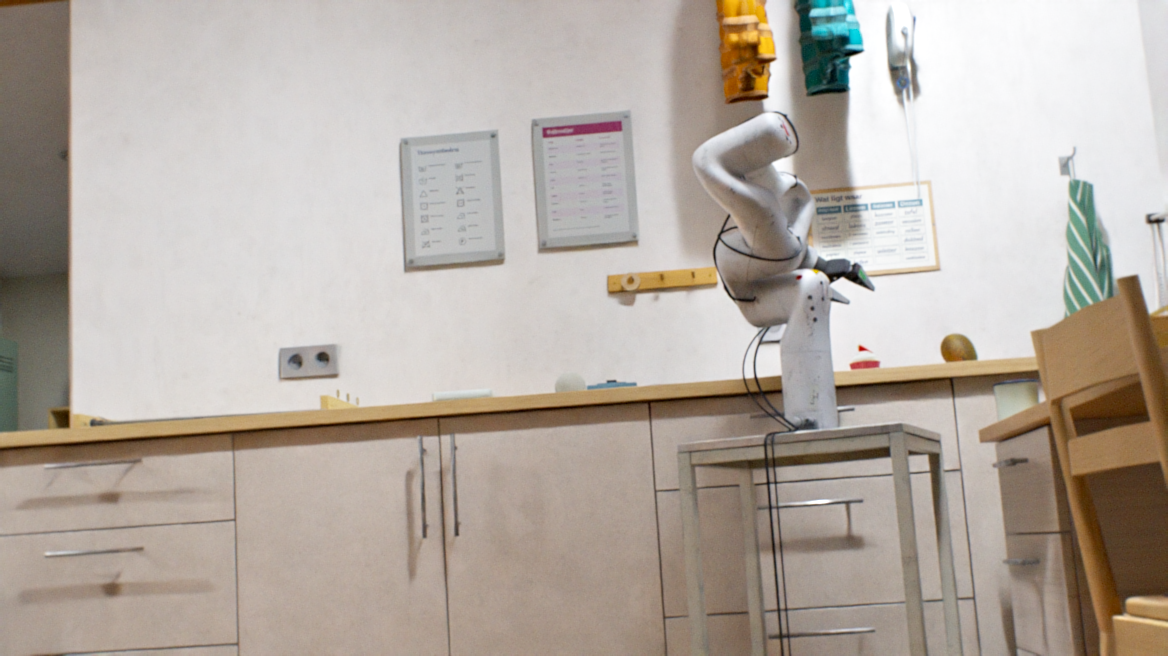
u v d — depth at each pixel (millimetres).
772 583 2795
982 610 2750
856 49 3114
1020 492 2465
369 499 2896
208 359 3577
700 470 2843
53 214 7305
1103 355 1546
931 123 3503
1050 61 3500
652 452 2879
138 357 3595
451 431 2902
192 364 3579
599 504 2851
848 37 3113
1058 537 2210
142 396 3577
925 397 2825
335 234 3599
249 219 3626
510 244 3552
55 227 7572
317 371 3535
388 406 2902
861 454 2624
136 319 3611
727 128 3549
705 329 3473
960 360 2930
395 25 3673
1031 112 3484
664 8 3614
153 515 2932
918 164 3317
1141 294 1475
